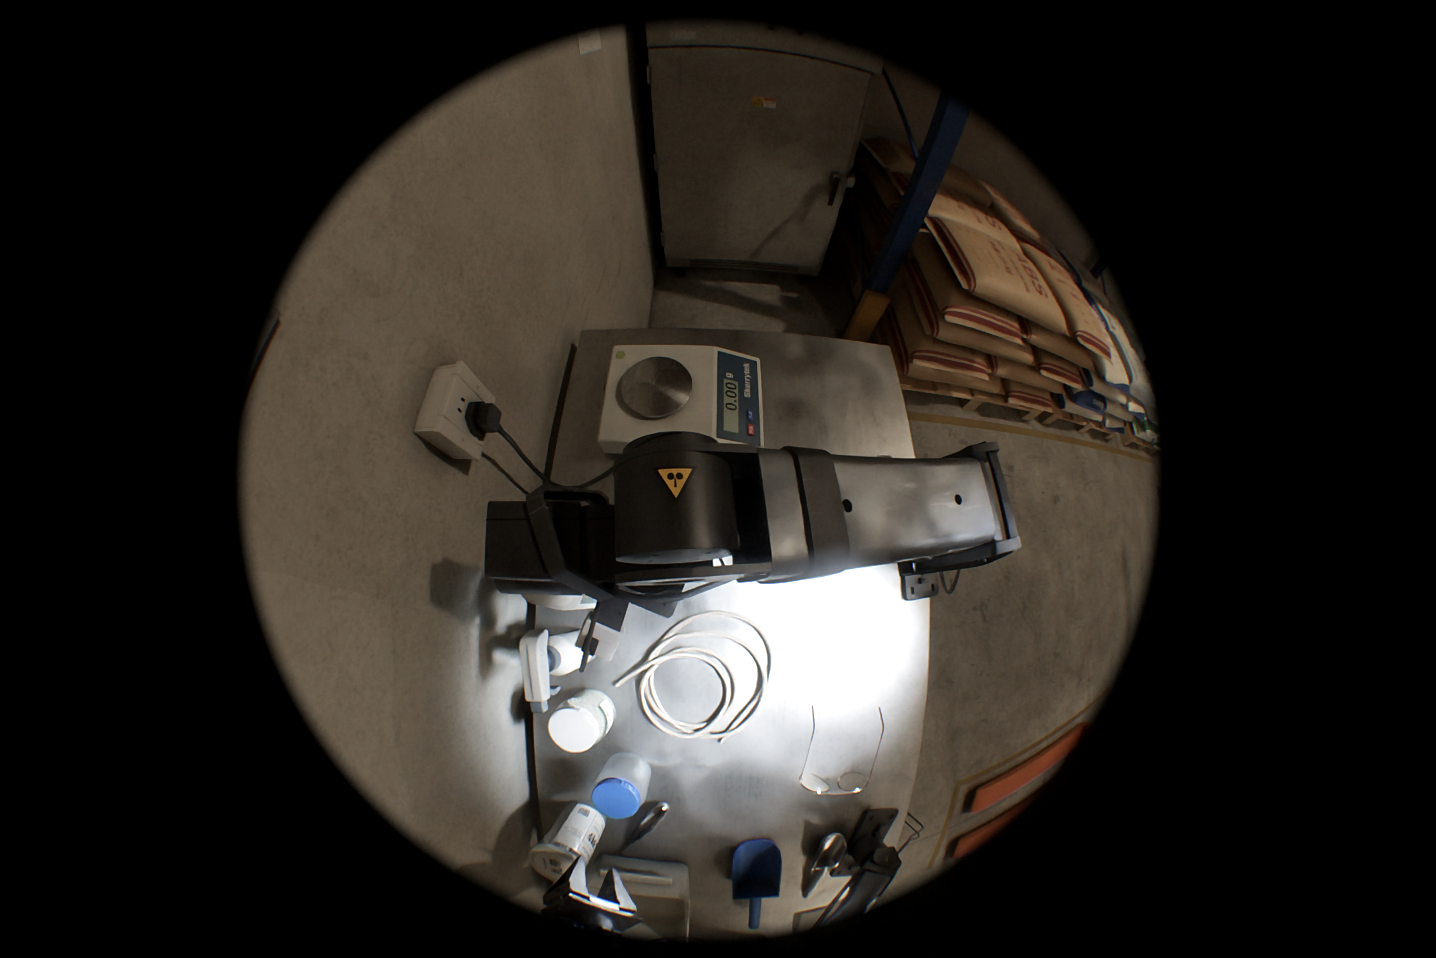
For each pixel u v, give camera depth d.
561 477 0.629
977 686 1.199
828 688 0.515
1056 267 0.983
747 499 0.207
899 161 1.142
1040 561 1.376
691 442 0.151
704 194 1.300
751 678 0.524
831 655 0.533
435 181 0.231
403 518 0.293
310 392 0.162
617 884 0.249
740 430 0.602
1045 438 1.612
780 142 1.010
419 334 0.293
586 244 0.760
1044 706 1.098
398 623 0.268
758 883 0.373
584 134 0.572
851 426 0.662
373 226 0.176
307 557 0.162
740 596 0.566
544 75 0.309
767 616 0.556
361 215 0.154
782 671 0.526
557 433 0.725
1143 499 1.466
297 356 0.139
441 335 0.331
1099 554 1.357
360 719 0.175
